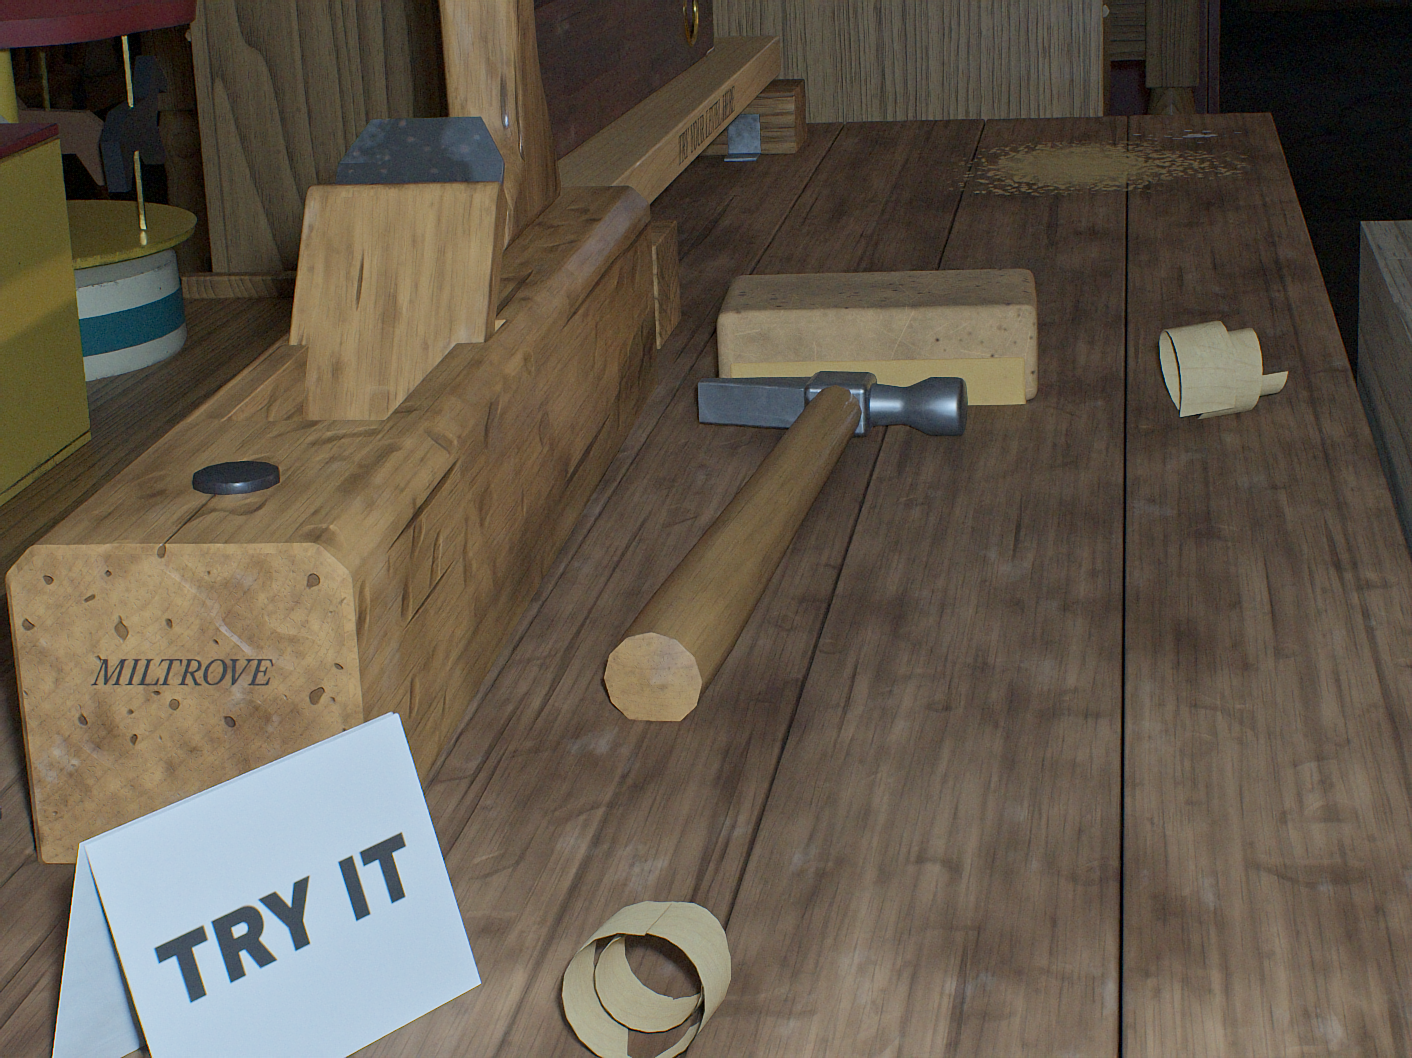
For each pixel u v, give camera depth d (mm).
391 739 499
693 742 617
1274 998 487
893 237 1167
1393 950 503
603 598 718
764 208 1244
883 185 1288
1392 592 696
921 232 1175
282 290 1502
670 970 508
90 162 1432
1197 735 609
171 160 3449
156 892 457
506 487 687
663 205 1262
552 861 558
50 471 1179
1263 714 619
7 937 534
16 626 550
